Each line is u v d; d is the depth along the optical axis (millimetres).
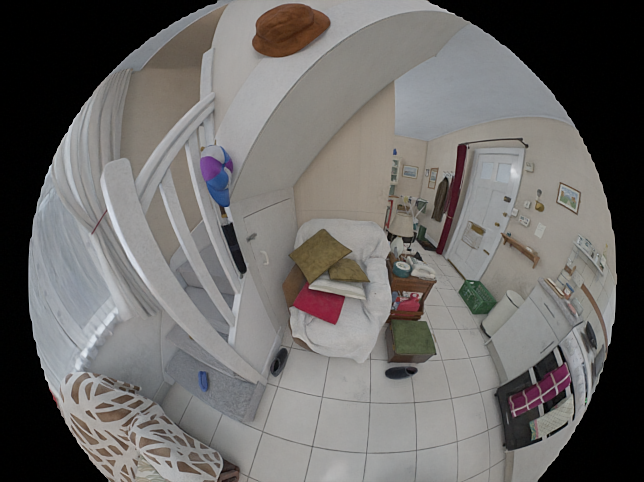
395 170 3214
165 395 678
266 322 1007
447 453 401
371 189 1113
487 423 432
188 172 853
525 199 629
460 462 299
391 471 421
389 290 889
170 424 364
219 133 347
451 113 989
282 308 1286
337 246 960
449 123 1295
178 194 832
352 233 1089
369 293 935
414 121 1694
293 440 638
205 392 691
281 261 1187
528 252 653
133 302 496
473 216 1613
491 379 699
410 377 934
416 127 1933
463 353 988
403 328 1018
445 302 1537
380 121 750
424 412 697
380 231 1060
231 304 881
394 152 2803
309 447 604
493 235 1241
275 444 606
